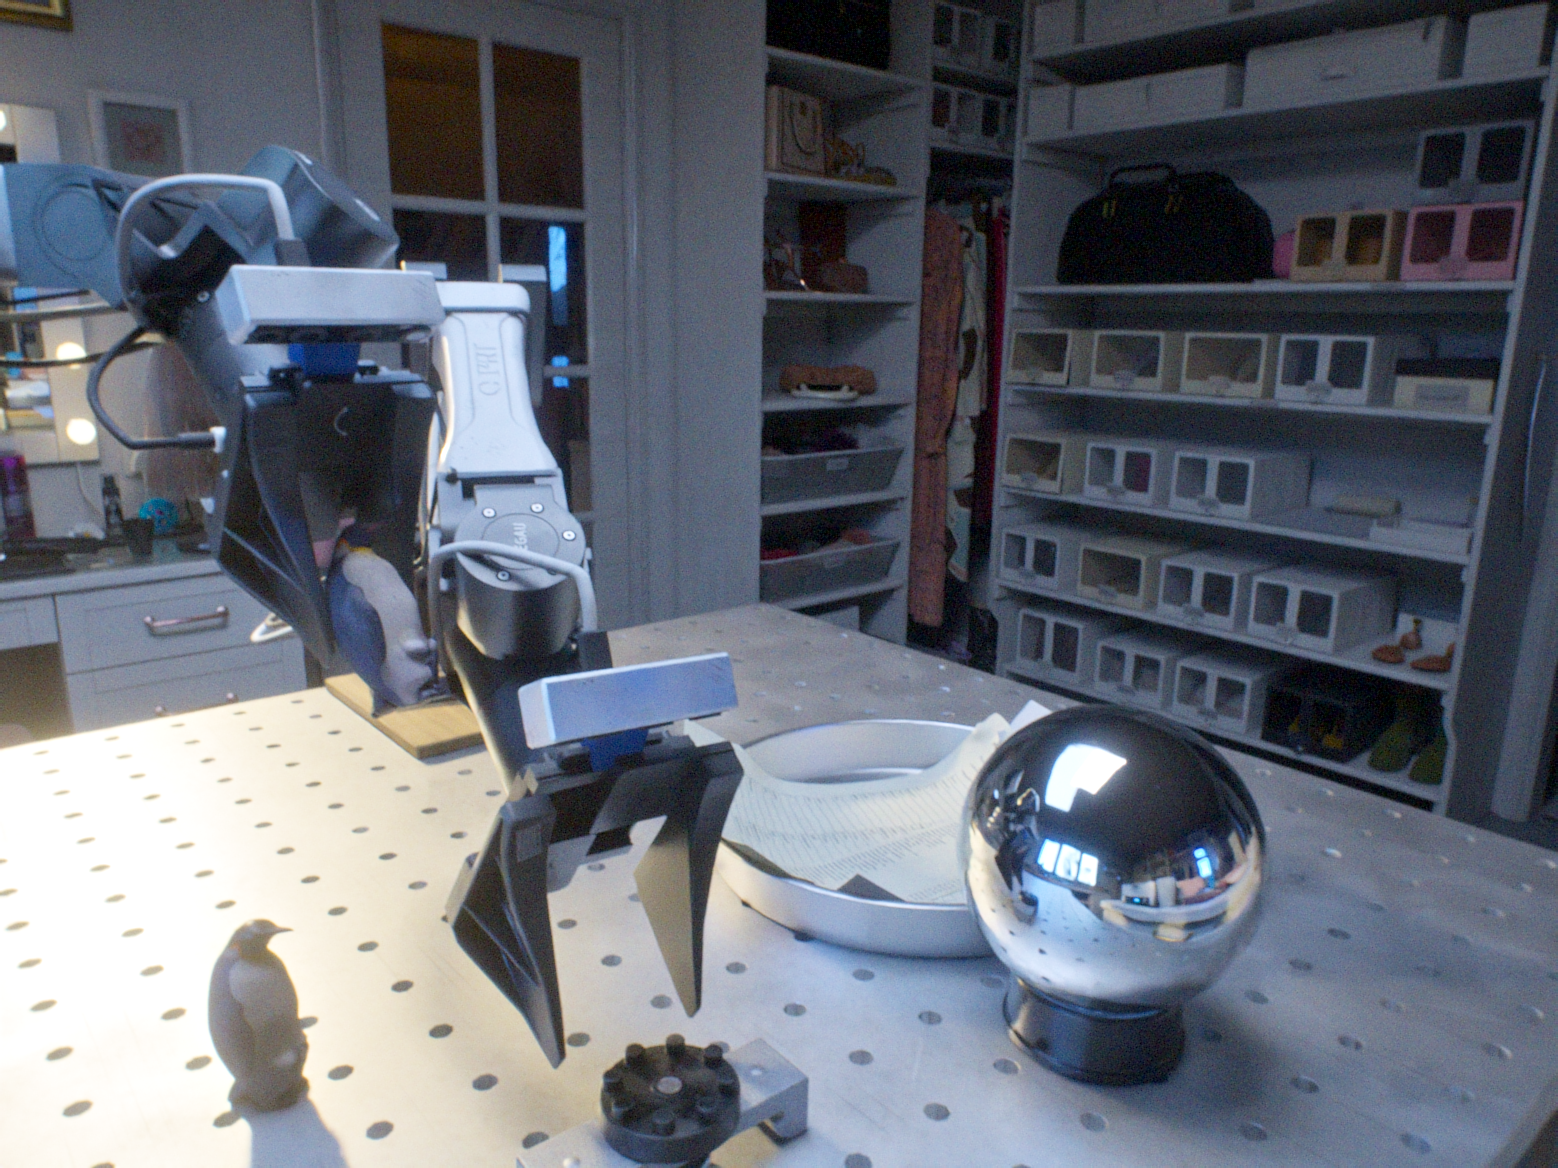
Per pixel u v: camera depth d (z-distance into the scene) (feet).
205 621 7.053
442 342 2.244
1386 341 8.512
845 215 11.560
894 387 11.457
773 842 2.479
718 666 1.578
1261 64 8.727
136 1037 1.834
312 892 2.299
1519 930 2.223
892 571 11.856
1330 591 8.890
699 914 1.683
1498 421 7.794
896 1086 1.745
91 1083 1.723
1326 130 9.518
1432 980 2.048
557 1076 1.756
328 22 8.215
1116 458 10.182
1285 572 9.598
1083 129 9.949
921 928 2.062
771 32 9.852
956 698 3.535
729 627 4.301
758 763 2.799
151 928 2.156
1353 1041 1.885
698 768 1.647
